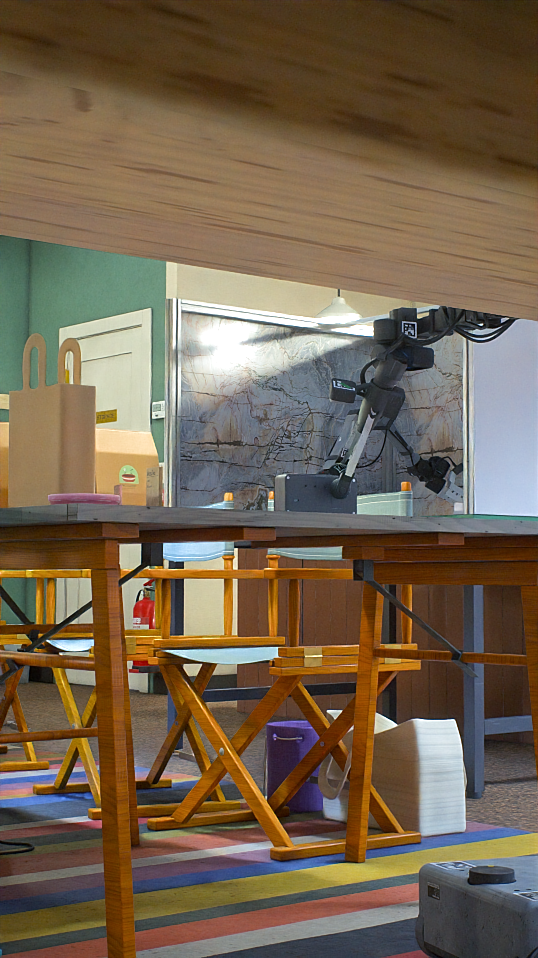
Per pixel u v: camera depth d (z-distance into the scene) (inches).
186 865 134.40
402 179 4.99
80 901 119.33
